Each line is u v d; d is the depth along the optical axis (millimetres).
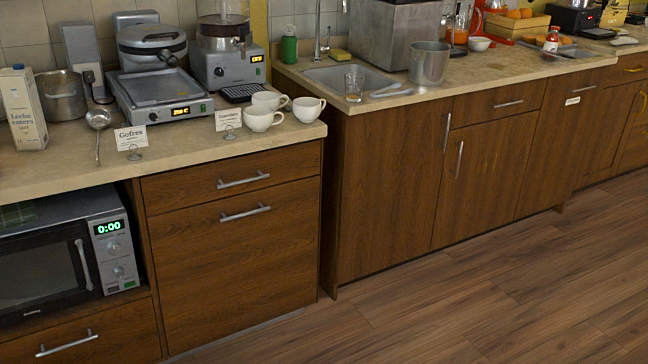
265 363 1911
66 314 1523
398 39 2028
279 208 1745
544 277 2394
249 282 1823
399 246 2245
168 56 1480
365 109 1782
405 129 1954
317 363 1917
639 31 2917
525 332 2085
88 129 1573
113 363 1674
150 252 1564
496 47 2509
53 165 1365
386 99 1823
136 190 1453
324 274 2230
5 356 1470
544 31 2700
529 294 2287
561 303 2242
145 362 1740
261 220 1728
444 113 2024
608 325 2133
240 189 1630
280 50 2205
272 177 1673
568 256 2541
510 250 2570
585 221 2824
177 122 1640
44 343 1515
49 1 1729
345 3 1931
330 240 2104
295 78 2054
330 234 2092
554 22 2844
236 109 1523
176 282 1662
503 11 2469
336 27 2327
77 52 1716
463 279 2364
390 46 2034
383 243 2182
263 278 1849
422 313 2163
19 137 1411
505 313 2178
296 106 1633
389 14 1996
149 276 1600
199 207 1583
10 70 1358
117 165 1375
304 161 1711
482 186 2361
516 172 2450
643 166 3405
